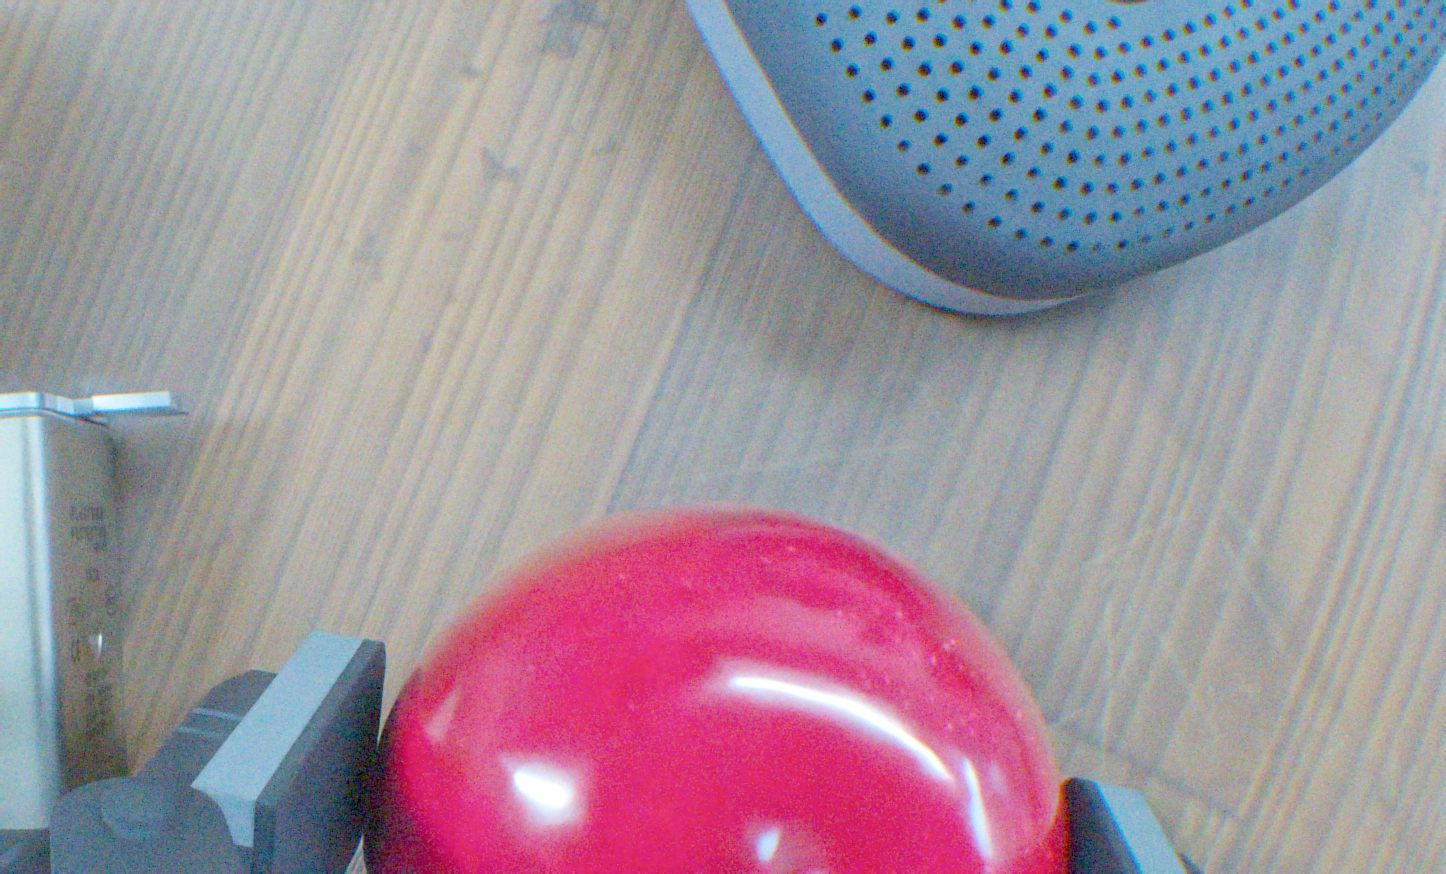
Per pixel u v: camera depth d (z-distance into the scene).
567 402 0.146
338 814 0.121
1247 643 0.136
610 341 0.144
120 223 0.151
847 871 0.096
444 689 0.109
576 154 0.141
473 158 0.143
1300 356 0.128
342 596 0.155
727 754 0.096
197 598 0.158
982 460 0.139
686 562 0.101
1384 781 0.134
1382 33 0.092
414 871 0.108
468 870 0.104
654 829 0.097
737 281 0.140
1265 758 0.137
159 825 0.090
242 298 0.150
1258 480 0.132
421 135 0.143
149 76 0.147
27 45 0.149
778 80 0.120
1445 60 0.114
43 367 0.156
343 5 0.142
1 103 0.150
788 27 0.112
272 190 0.147
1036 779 0.096
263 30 0.144
